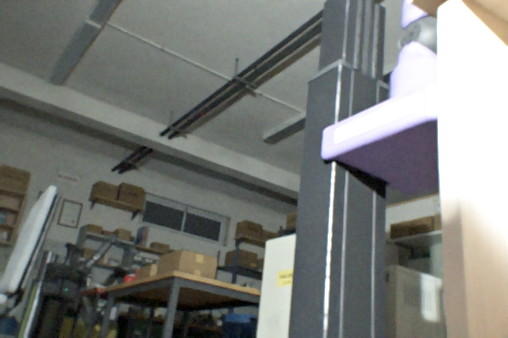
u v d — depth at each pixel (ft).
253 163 21.060
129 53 15.385
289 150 20.192
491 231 1.915
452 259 1.831
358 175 3.844
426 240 15.054
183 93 17.120
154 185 24.034
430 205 15.857
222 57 14.977
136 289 11.880
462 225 1.842
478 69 2.158
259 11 13.000
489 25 2.287
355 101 4.038
